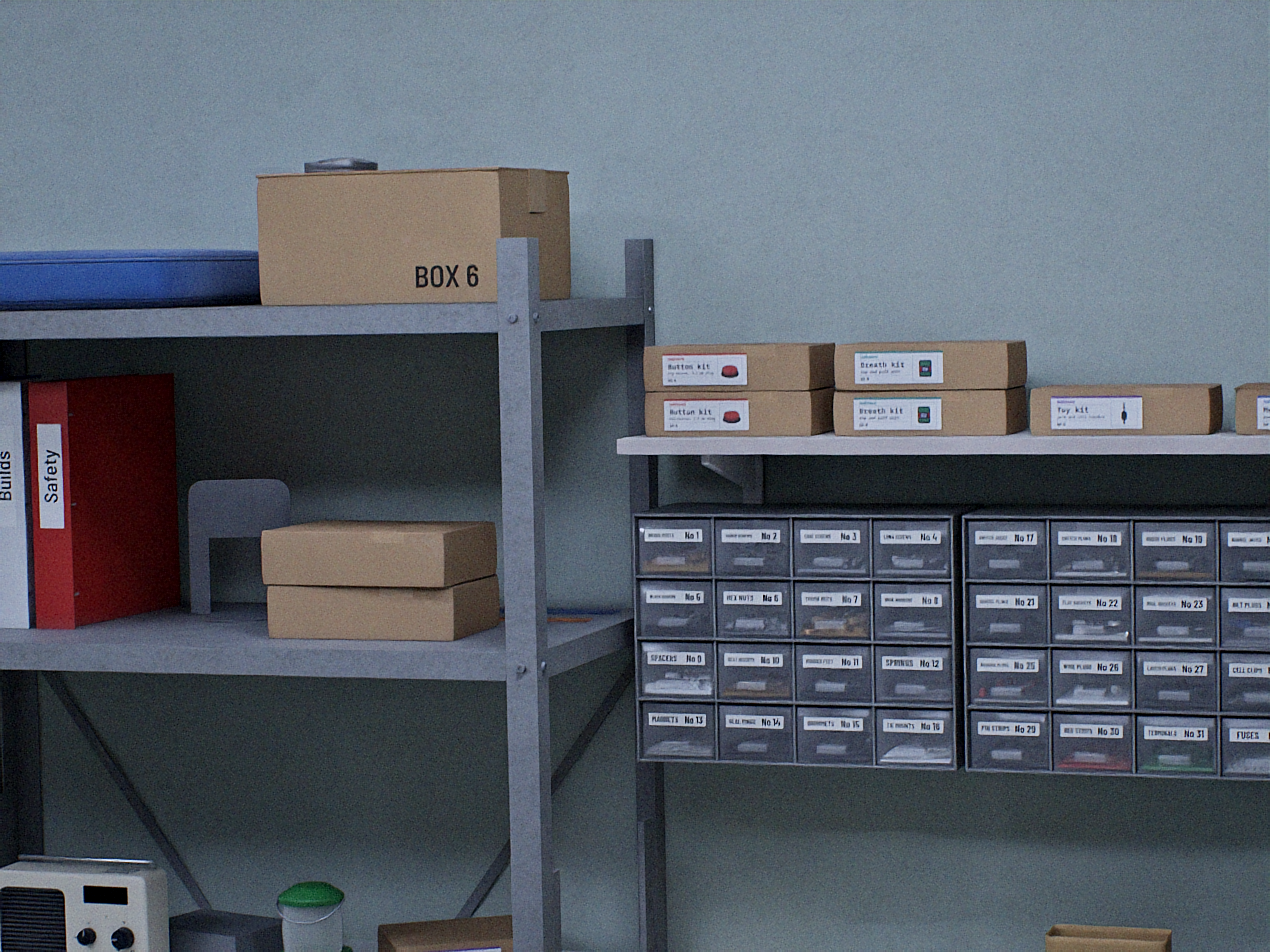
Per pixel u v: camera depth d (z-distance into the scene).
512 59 3.756
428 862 3.867
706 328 3.702
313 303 3.471
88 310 3.471
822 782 3.697
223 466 3.917
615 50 3.713
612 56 3.715
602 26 3.717
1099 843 3.596
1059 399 3.386
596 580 3.770
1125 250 3.538
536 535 3.326
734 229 3.683
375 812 3.885
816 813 3.702
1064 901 3.614
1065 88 3.546
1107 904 3.598
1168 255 3.523
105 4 3.923
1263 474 3.506
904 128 3.609
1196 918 3.567
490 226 3.393
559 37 3.735
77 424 3.675
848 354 3.454
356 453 3.858
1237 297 3.501
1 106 3.980
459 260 3.407
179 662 3.466
